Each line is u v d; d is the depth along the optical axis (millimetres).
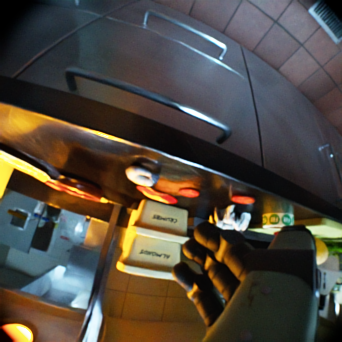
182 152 149
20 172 531
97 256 1179
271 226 272
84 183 319
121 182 274
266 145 290
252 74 417
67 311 404
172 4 506
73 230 2588
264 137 298
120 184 290
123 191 348
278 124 351
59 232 2472
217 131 246
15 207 1859
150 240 332
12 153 254
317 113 626
